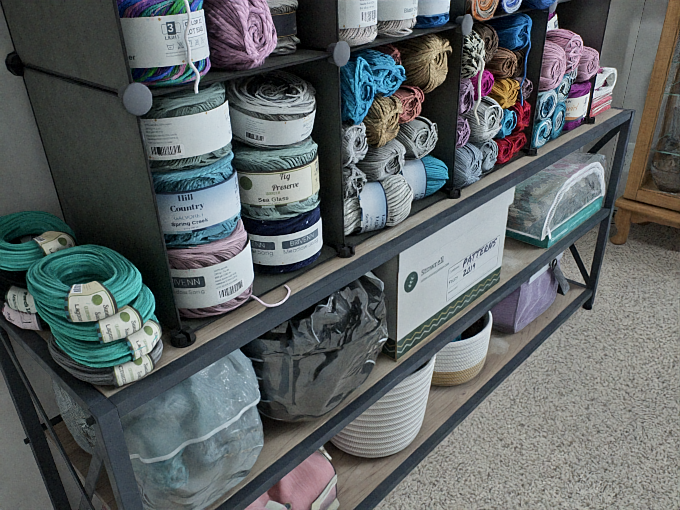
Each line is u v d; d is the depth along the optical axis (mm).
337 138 861
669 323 1830
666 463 1364
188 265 742
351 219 957
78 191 815
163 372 703
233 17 676
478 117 1116
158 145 665
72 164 793
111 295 638
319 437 985
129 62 621
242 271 788
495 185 1176
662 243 2279
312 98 822
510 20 1150
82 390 680
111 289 649
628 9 2233
